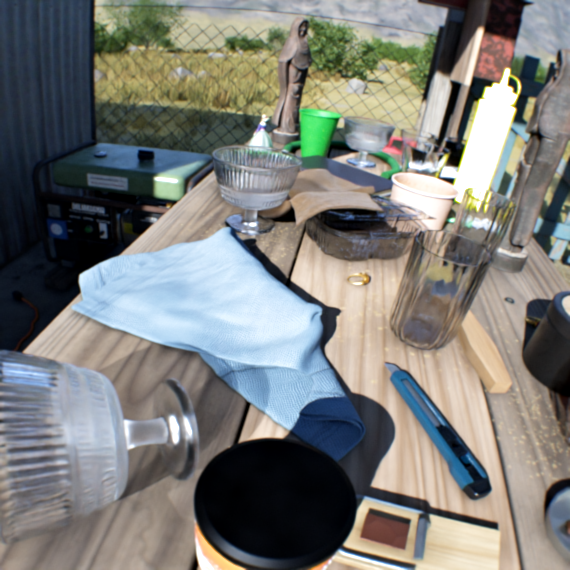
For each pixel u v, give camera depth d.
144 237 0.505
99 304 0.375
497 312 0.449
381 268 0.504
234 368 0.328
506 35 1.313
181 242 0.504
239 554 0.140
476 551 0.209
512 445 0.289
